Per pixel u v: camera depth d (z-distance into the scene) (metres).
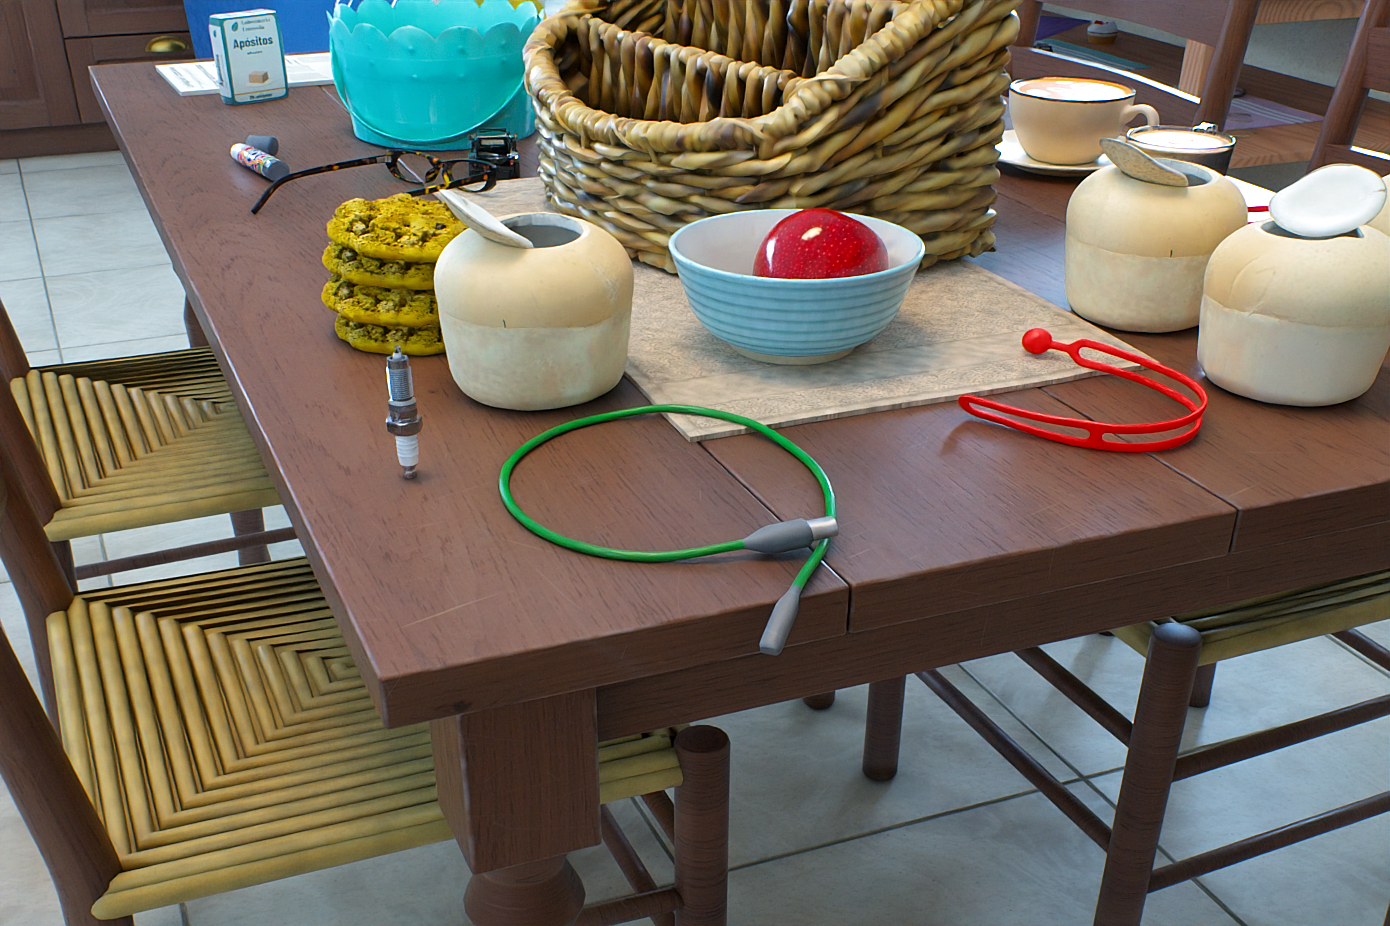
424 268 0.958
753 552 0.753
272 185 1.269
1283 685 1.886
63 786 0.898
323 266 1.138
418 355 0.980
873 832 1.635
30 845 1.605
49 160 4.050
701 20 1.234
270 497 1.440
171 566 2.131
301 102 1.616
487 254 0.859
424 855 1.595
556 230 0.926
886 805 1.673
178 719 1.096
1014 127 1.390
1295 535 0.825
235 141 1.467
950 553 0.754
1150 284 0.994
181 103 1.608
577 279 0.859
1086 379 0.953
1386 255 0.869
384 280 0.956
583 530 0.773
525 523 0.772
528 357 0.872
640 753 1.067
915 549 0.757
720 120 1.021
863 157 1.040
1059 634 0.906
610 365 0.902
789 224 0.951
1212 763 1.283
